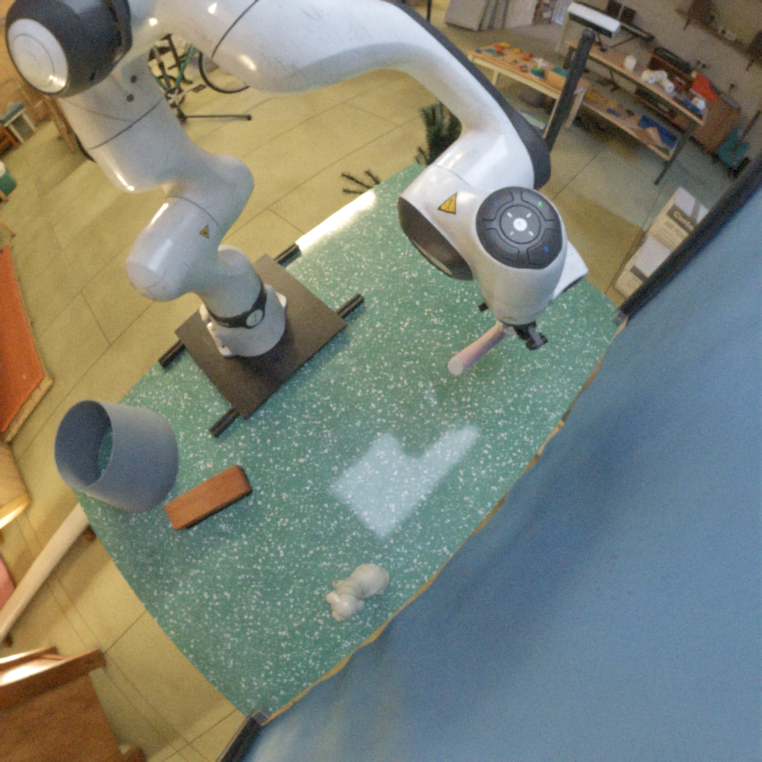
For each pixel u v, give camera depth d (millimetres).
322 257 868
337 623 595
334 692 465
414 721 240
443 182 299
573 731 119
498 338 552
